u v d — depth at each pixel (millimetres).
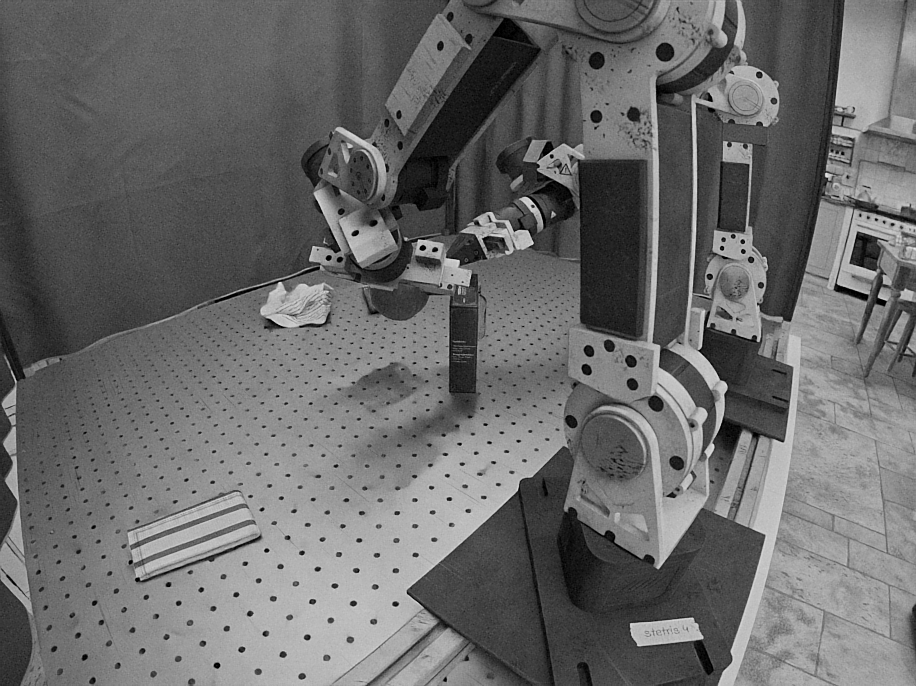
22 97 489
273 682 257
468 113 297
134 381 623
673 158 196
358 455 507
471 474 483
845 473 1395
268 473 469
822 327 2728
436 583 308
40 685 661
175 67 692
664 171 191
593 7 162
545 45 254
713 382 237
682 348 249
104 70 582
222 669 259
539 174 629
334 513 424
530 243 593
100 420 524
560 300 943
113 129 637
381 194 337
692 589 277
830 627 849
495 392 630
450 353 601
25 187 542
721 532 334
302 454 503
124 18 568
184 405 575
